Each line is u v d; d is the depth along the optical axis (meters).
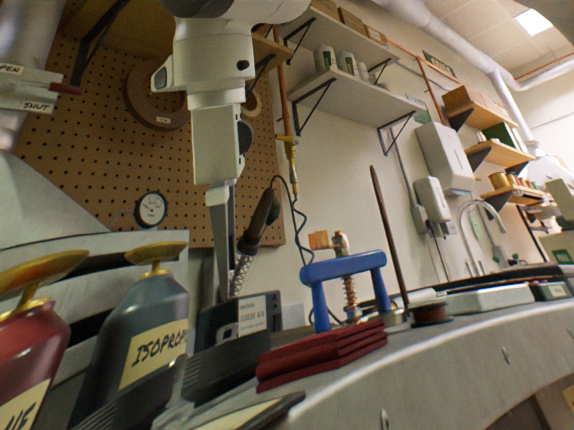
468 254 1.755
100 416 0.379
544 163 3.021
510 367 0.368
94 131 0.853
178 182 0.935
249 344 0.345
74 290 0.619
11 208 0.610
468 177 2.046
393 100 1.632
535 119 4.224
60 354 0.503
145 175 0.885
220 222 0.350
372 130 1.816
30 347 0.479
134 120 0.936
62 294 0.610
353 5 2.491
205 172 0.364
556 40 4.170
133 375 0.530
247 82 1.254
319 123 1.535
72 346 0.655
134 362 0.535
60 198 0.654
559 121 4.070
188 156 0.992
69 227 0.641
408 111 1.759
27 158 0.745
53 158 0.772
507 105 3.422
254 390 0.305
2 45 0.713
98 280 0.640
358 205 1.445
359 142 1.678
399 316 0.415
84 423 0.382
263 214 0.772
